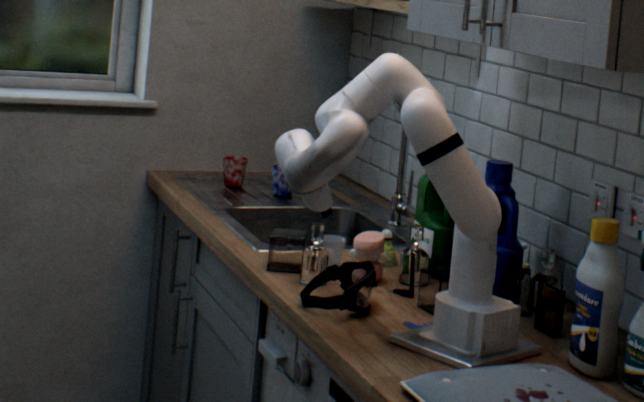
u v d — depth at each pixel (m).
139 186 3.568
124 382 3.583
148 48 3.556
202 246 3.108
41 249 3.459
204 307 3.016
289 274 2.538
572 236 2.541
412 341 2.113
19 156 3.418
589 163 2.503
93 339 3.537
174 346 3.117
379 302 2.389
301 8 3.750
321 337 2.135
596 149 2.482
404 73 2.111
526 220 2.722
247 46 3.683
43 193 3.452
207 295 2.999
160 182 3.408
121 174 3.543
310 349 2.340
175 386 3.222
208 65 3.635
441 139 2.008
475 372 1.901
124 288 3.567
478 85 2.989
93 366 3.542
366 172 3.613
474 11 2.323
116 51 3.699
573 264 2.532
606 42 1.894
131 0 3.694
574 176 2.552
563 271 2.566
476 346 2.065
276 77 3.728
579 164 2.538
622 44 1.901
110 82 3.681
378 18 3.621
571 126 2.577
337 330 2.180
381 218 3.187
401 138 3.120
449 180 2.007
